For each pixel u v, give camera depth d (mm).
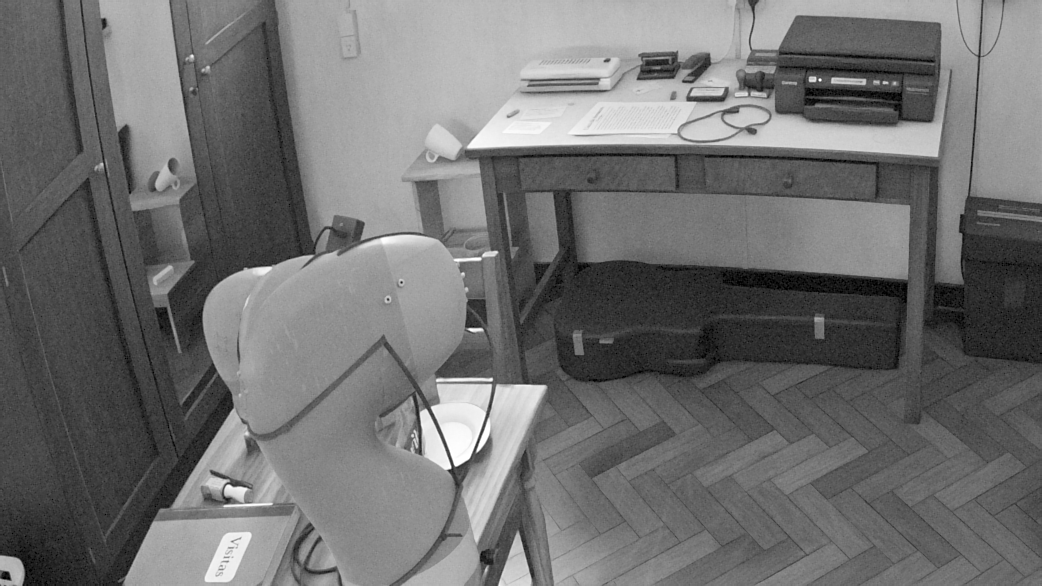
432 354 925
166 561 1758
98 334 2566
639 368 3464
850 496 3095
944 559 2935
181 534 1806
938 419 3325
